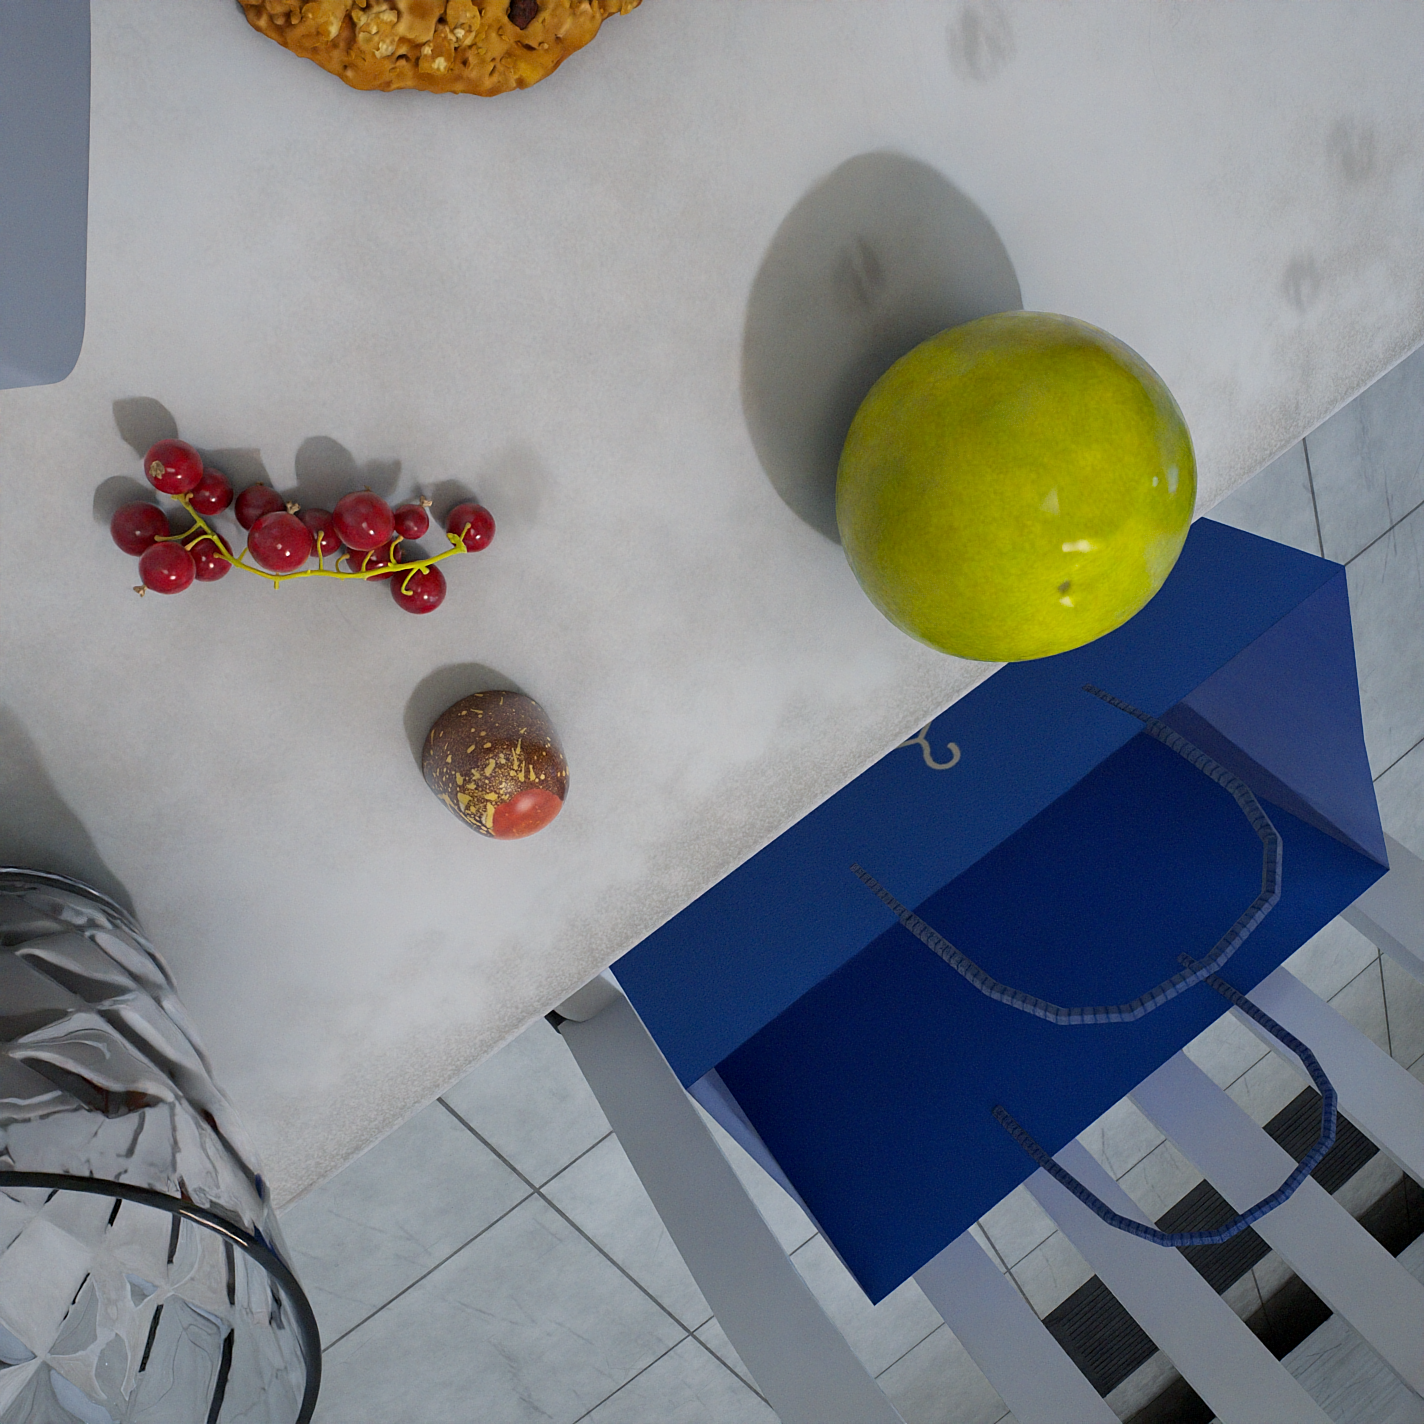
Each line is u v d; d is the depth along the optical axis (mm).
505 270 201
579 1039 633
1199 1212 1988
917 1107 488
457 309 200
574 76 192
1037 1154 448
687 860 272
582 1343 1441
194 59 169
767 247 219
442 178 190
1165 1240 398
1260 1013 446
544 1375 1437
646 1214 1392
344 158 183
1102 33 229
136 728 206
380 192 187
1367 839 467
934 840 373
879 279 231
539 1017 274
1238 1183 494
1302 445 1326
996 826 366
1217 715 504
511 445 214
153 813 214
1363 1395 2055
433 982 256
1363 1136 2154
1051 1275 1869
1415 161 279
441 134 188
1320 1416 434
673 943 392
